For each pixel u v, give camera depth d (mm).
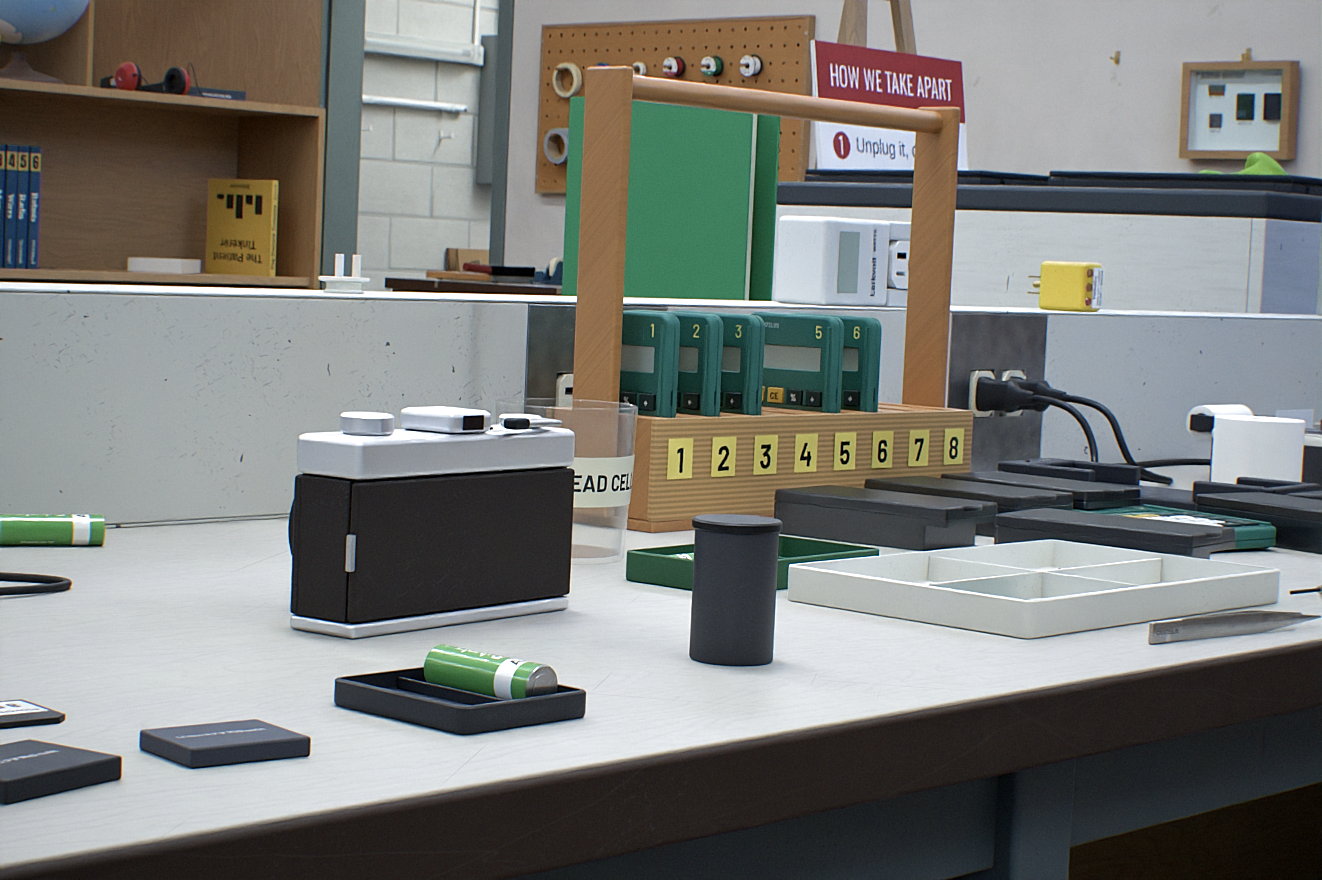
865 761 842
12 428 1227
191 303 1300
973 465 1824
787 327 1500
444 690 823
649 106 2327
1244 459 1689
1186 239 2586
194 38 8253
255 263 5692
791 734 814
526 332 1480
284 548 1225
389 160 9294
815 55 4235
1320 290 2342
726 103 1433
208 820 652
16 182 5222
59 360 1243
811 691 887
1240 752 1111
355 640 955
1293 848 2316
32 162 5247
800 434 1449
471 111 9573
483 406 1459
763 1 7314
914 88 4435
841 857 903
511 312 1469
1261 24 6240
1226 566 1206
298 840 662
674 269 2301
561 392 1503
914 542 1336
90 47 7823
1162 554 1229
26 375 1230
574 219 2418
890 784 854
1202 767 1087
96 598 1032
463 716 779
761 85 7287
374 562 961
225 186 5731
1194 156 6314
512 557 1027
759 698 869
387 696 801
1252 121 6240
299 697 831
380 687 806
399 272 9374
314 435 966
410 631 983
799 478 1452
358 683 811
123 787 686
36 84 5148
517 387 1478
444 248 9530
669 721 819
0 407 1221
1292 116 6149
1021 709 908
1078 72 6600
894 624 1061
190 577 1108
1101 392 1941
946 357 1594
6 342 1220
